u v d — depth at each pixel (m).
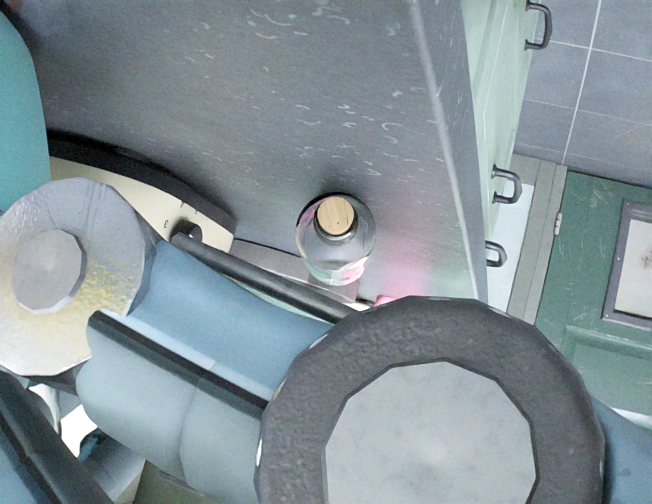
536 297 2.336
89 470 0.123
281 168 0.285
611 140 2.053
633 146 2.033
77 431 0.320
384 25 0.134
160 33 0.171
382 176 0.251
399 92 0.168
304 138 0.232
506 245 2.419
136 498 1.208
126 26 0.172
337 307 0.052
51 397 0.117
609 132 1.999
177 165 0.343
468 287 0.469
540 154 2.399
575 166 2.395
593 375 2.203
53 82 0.247
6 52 0.166
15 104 0.167
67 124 0.318
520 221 2.425
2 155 0.156
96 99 0.256
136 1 0.154
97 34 0.183
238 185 0.349
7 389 0.063
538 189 2.418
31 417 0.059
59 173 0.330
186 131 0.268
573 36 1.530
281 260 0.569
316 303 0.052
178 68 0.196
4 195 0.156
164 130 0.277
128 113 0.265
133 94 0.236
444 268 0.418
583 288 2.290
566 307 2.292
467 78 0.205
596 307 2.257
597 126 1.990
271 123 0.226
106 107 0.265
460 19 0.171
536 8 0.855
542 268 2.355
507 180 2.480
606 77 1.667
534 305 2.331
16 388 0.065
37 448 0.053
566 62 1.671
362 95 0.177
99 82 0.231
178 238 0.057
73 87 0.247
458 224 0.291
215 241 0.410
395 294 0.661
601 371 2.197
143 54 0.191
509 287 2.376
